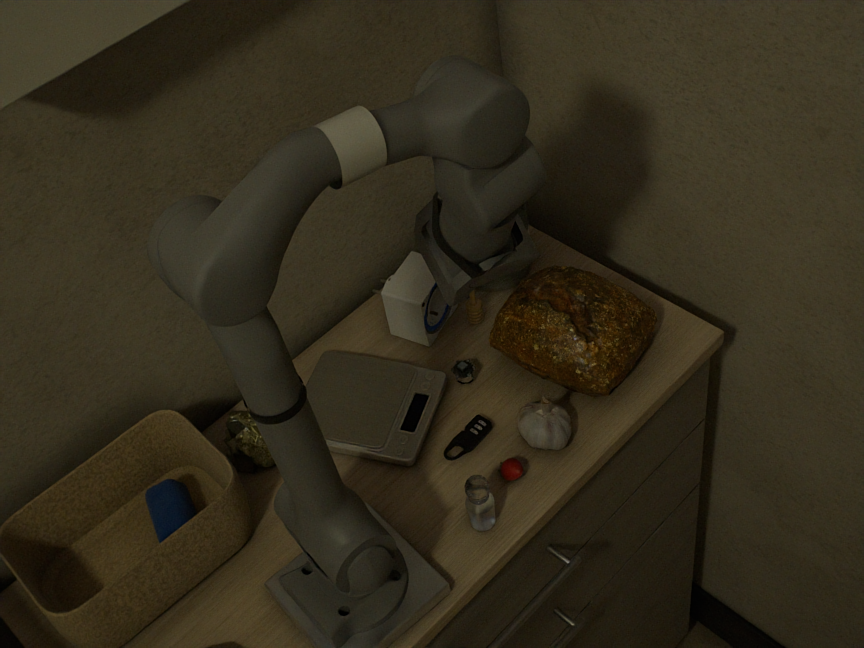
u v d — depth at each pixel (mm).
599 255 1442
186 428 1133
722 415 1456
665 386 1196
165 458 1176
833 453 1330
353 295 1344
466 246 934
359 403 1208
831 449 1328
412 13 1192
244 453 1163
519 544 1096
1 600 1118
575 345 1165
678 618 1698
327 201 1231
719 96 1114
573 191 1398
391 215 1326
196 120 1045
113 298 1071
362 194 1269
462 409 1211
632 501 1310
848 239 1103
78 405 1101
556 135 1354
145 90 987
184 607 1085
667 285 1372
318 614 1009
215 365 1221
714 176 1191
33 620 1097
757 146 1117
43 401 1066
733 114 1115
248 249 691
